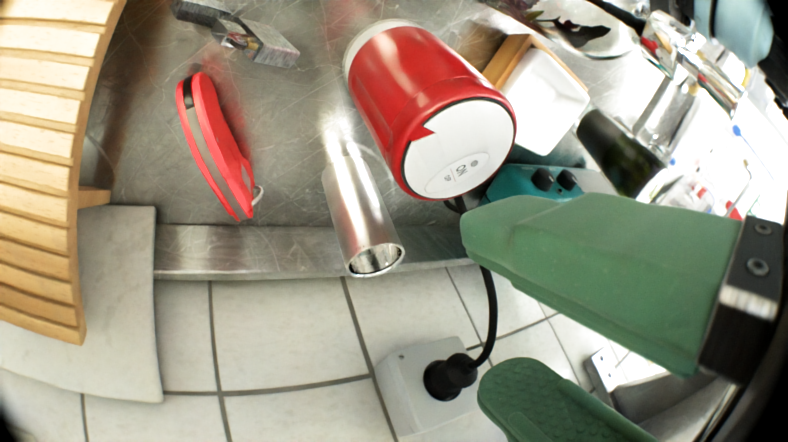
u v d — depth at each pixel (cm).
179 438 17.0
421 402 23.6
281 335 28.6
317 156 28.5
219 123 19.8
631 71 31.7
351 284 36.0
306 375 26.6
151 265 22.8
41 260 9.1
